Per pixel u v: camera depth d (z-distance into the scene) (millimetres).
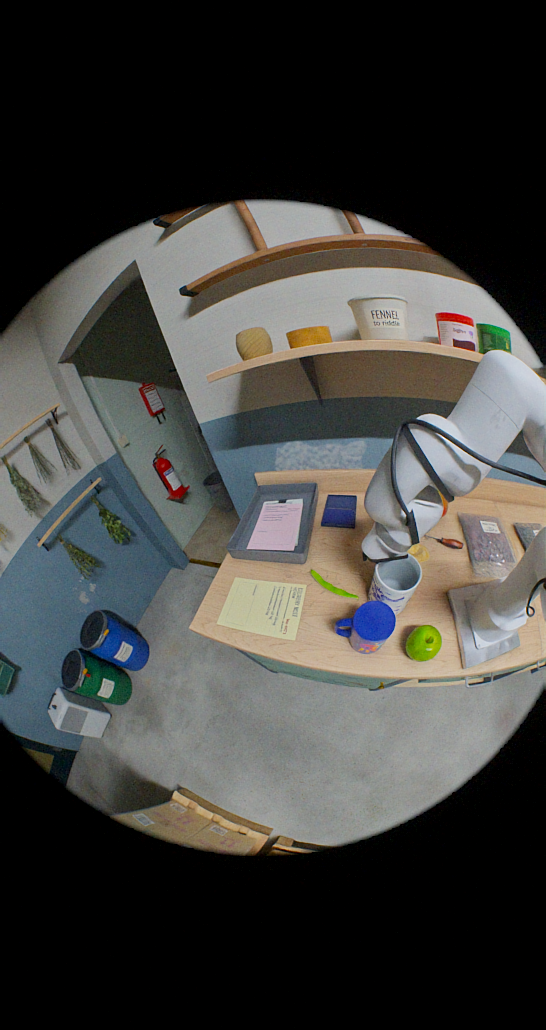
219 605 552
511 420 83
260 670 1132
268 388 587
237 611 523
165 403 1745
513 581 179
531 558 137
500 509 436
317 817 329
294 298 346
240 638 468
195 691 1095
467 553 409
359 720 746
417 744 496
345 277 251
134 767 629
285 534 653
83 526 1172
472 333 151
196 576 1851
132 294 923
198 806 404
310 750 693
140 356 1330
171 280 325
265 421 678
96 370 1005
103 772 519
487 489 464
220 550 2010
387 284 221
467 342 174
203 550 2078
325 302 332
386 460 226
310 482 774
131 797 400
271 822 342
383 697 793
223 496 2268
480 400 102
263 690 1032
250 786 566
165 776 608
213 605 557
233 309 407
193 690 1102
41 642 754
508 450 344
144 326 1230
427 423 150
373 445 601
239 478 907
